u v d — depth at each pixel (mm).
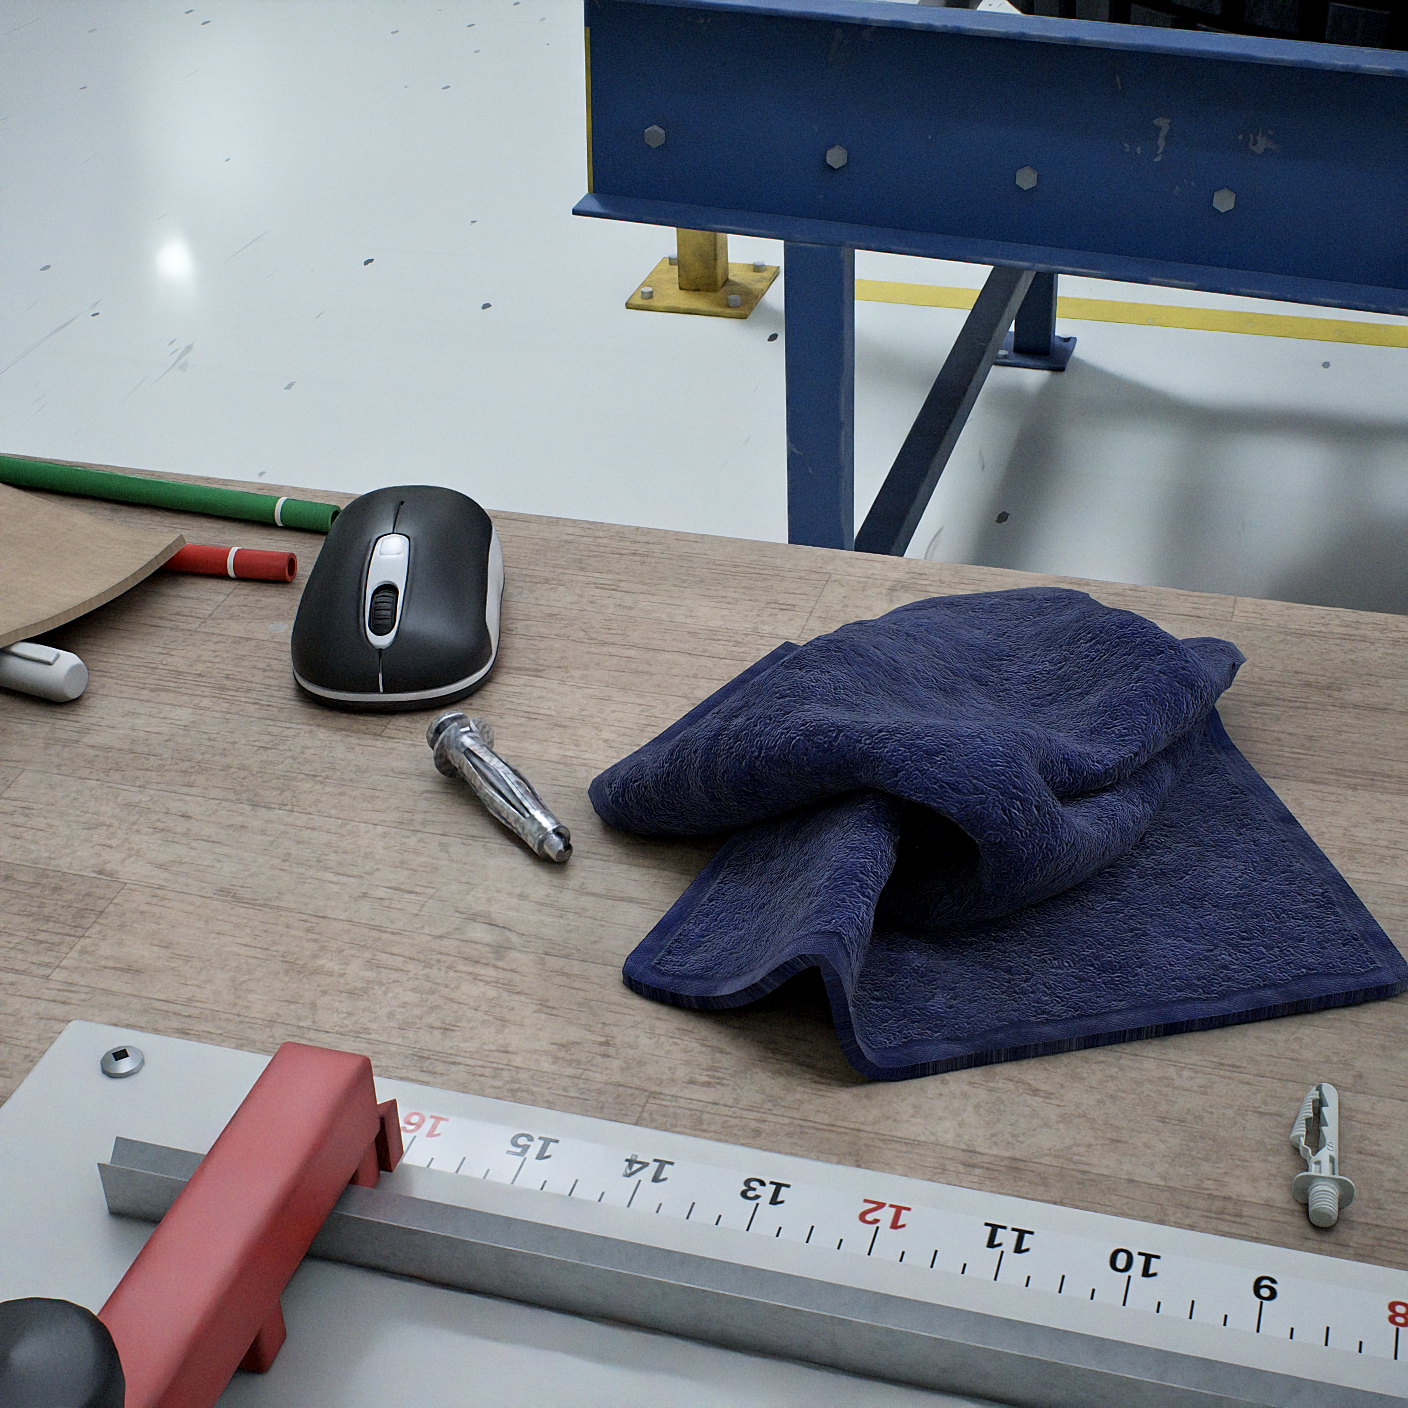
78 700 664
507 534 741
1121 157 1740
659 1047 527
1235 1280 445
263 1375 434
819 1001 539
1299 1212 476
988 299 2715
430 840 599
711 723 568
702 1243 459
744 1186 471
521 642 683
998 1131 500
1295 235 1732
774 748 547
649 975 542
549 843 584
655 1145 483
